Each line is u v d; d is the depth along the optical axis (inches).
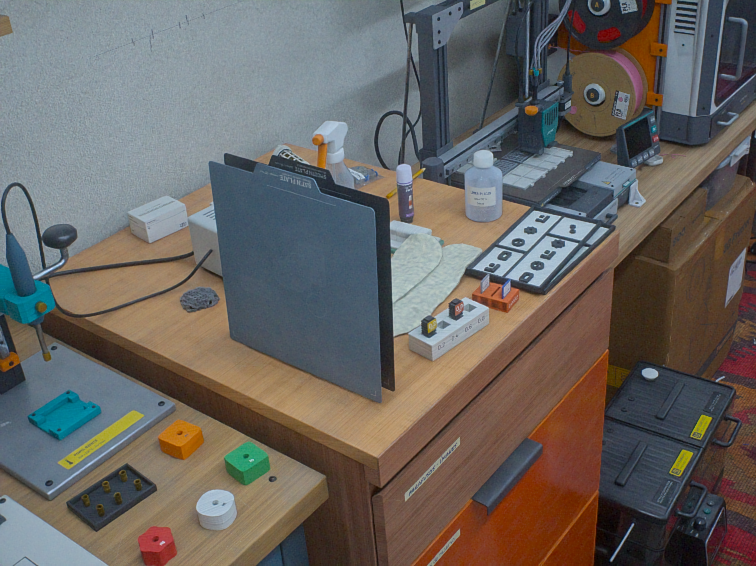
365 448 42.85
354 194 42.05
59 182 59.25
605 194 74.60
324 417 44.90
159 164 65.26
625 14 81.38
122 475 44.55
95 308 54.60
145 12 60.86
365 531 46.02
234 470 44.28
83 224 61.59
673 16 81.73
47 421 48.32
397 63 83.65
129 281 56.92
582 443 63.52
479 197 59.06
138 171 63.98
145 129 63.47
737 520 86.41
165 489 44.35
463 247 57.03
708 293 93.47
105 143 61.20
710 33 80.75
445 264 55.50
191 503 43.45
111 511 43.21
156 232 60.83
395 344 49.51
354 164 68.82
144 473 45.39
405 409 44.98
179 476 45.04
